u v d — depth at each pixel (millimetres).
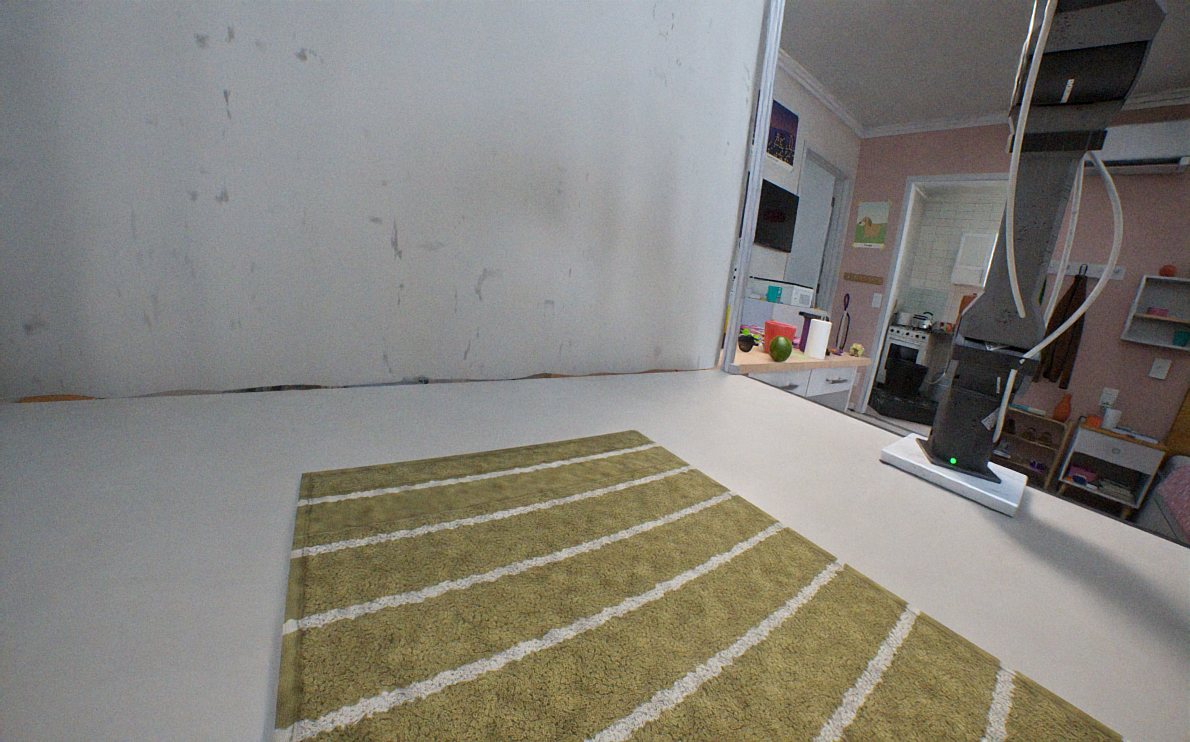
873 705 152
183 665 131
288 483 262
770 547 264
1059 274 349
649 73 574
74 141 269
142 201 315
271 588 177
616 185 604
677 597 213
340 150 395
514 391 532
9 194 260
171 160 320
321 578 186
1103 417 2037
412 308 495
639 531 270
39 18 238
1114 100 258
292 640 151
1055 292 354
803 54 2484
